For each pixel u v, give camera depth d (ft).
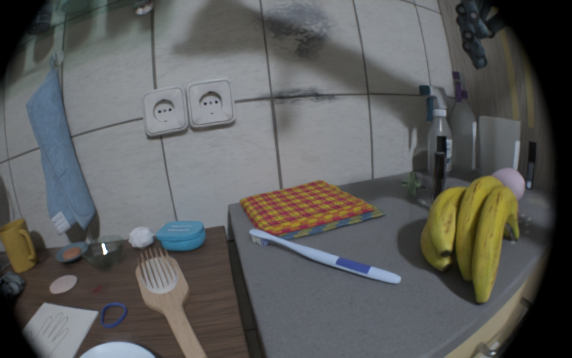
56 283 0.899
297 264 0.848
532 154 0.956
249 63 1.401
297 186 1.566
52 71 1.055
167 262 1.081
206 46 1.322
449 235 0.600
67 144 1.136
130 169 1.391
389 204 1.238
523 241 0.614
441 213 0.652
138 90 1.295
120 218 1.439
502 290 0.459
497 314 0.566
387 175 1.778
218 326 0.747
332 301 0.641
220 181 1.531
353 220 1.101
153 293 0.872
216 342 0.675
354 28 1.471
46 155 1.026
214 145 1.475
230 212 1.396
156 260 1.097
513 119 1.193
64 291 0.859
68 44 1.083
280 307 0.647
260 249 0.977
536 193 0.947
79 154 1.286
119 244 1.388
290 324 0.578
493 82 1.298
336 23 1.440
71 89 1.174
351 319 0.560
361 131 1.651
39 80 1.078
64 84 1.150
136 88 1.289
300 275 0.783
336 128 1.608
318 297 0.667
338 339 0.504
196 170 1.485
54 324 0.625
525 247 0.577
